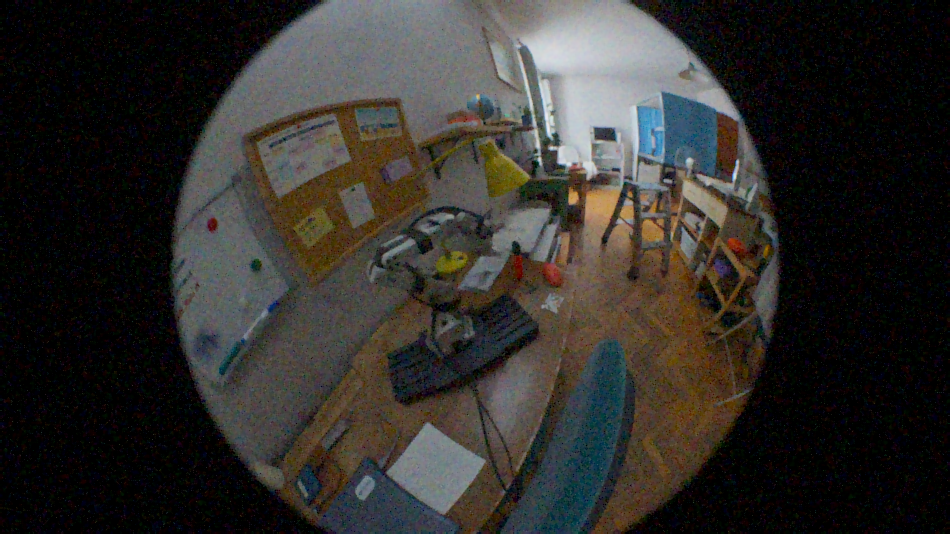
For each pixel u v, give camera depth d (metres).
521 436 0.209
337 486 0.105
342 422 0.236
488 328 0.376
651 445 0.303
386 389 0.321
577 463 0.060
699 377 0.382
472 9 0.432
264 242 0.199
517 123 0.991
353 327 0.426
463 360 0.313
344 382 0.337
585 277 1.390
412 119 0.476
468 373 0.270
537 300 0.445
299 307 0.289
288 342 0.255
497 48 0.809
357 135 0.332
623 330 0.911
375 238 0.469
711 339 0.471
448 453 0.202
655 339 0.752
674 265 1.110
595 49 0.918
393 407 0.285
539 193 1.840
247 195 0.148
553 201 1.549
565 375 0.837
